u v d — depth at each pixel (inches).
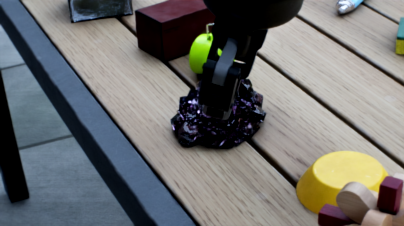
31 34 35.66
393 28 34.61
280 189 24.35
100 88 30.66
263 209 23.50
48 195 70.65
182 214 23.45
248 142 27.37
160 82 30.88
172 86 30.55
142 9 32.63
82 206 69.05
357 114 28.18
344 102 28.98
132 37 34.75
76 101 29.83
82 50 33.82
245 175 25.10
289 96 29.51
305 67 31.58
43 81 33.30
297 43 33.58
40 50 34.06
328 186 22.95
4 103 64.05
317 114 28.27
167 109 29.00
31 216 67.92
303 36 34.19
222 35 21.63
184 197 24.20
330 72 31.12
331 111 28.83
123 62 32.58
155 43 32.36
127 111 28.99
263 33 22.32
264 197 24.02
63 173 73.72
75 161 75.46
